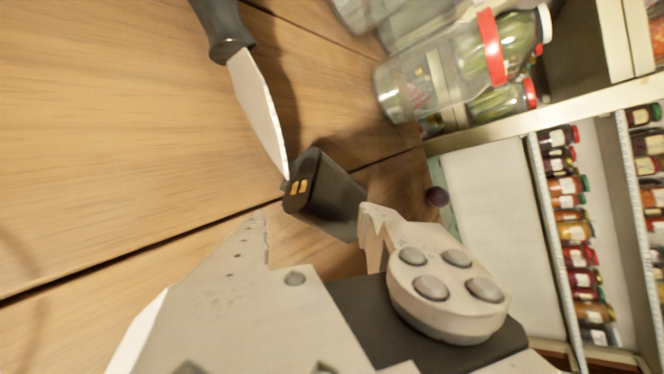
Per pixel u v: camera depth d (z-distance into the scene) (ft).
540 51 2.059
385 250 0.227
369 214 0.345
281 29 0.617
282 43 0.610
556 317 4.555
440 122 2.537
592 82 2.038
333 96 0.757
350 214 0.515
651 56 1.369
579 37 2.091
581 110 1.470
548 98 3.669
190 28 0.422
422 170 1.373
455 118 2.008
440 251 0.180
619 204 3.426
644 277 3.173
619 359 4.056
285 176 0.486
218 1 0.380
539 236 4.390
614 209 3.649
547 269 4.446
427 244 0.189
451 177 4.971
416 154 1.338
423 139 5.092
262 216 0.324
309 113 0.645
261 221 0.305
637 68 1.407
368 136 0.902
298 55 0.653
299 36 0.673
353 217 0.522
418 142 1.413
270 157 0.488
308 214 0.443
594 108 1.438
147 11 0.371
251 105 0.455
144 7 0.369
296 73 0.632
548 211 3.526
